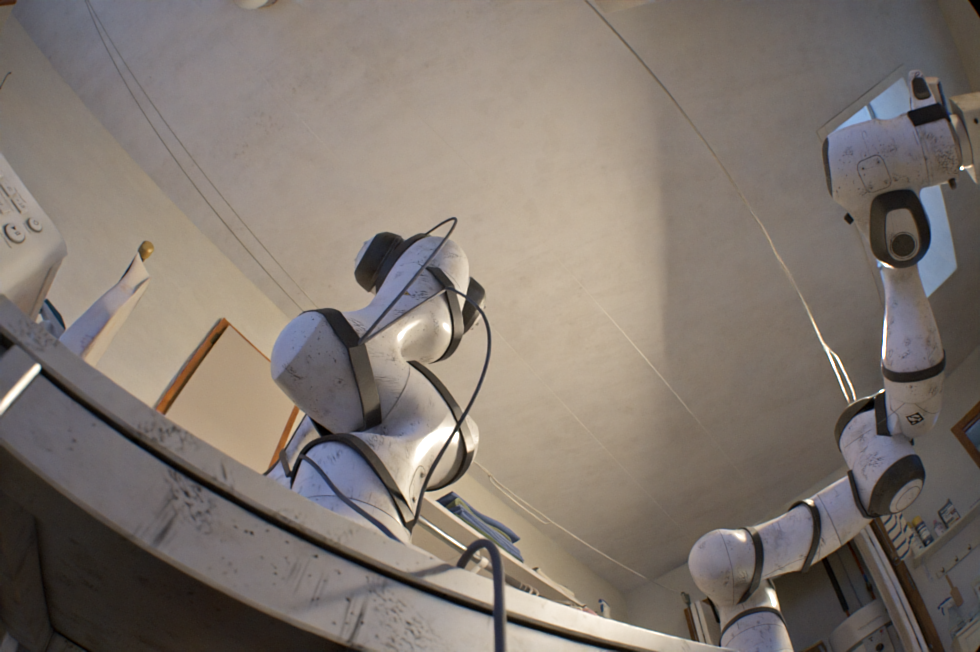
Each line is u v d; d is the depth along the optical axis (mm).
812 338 2237
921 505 2046
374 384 526
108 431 153
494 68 1717
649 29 1616
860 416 675
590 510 2785
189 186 1917
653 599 3043
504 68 1716
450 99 1776
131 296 878
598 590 2974
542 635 207
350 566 181
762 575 695
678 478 2674
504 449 2558
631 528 2874
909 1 1353
